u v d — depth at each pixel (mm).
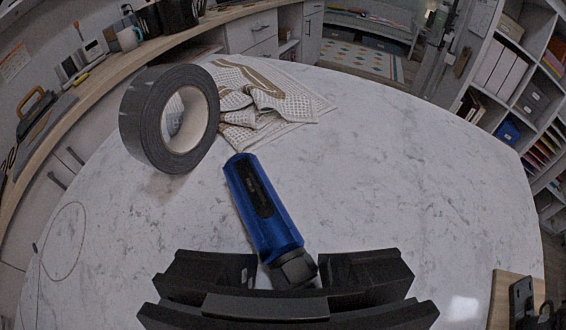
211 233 189
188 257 71
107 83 342
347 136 270
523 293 85
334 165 239
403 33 2300
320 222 196
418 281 150
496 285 116
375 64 2294
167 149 179
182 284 54
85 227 176
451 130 288
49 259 129
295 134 272
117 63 422
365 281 61
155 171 237
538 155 608
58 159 269
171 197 213
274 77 369
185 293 53
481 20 447
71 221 177
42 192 226
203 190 219
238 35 779
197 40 783
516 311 76
